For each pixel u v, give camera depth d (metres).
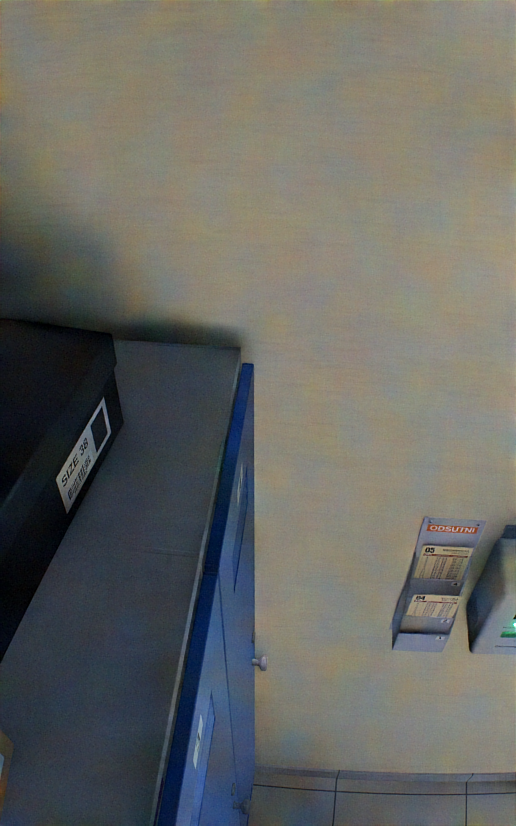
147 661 0.541
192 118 0.668
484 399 0.887
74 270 0.821
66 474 0.614
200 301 0.834
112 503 0.660
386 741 1.809
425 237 0.733
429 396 0.896
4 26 0.602
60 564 0.609
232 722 0.940
